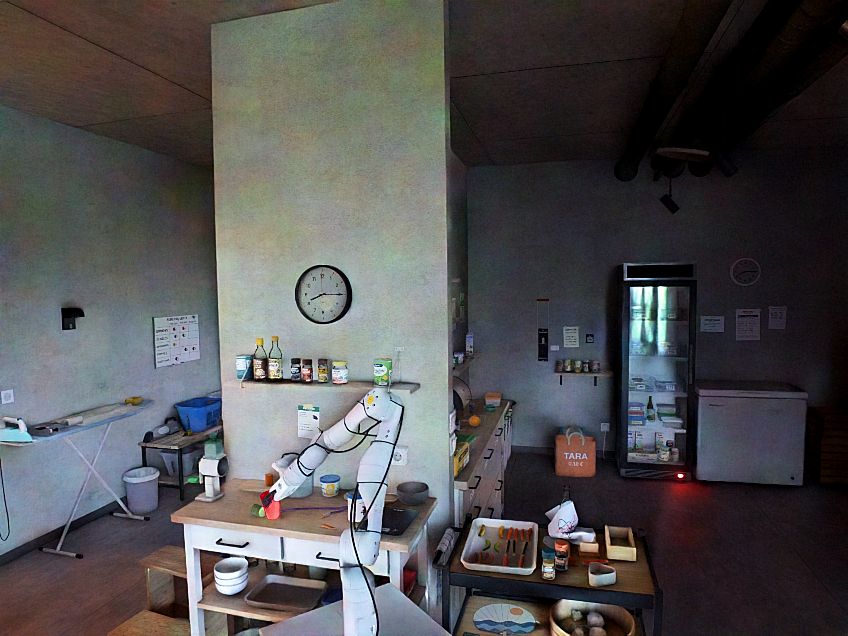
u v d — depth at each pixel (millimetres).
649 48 2779
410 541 1917
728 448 4620
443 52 2182
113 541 3774
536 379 5634
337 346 2392
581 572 1811
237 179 2468
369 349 2353
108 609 2951
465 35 2629
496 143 4709
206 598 2214
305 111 2358
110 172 4279
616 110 3809
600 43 2723
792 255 4931
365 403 1689
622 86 3333
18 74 2923
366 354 2358
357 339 2364
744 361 5100
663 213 5204
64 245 3881
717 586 3100
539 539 2057
